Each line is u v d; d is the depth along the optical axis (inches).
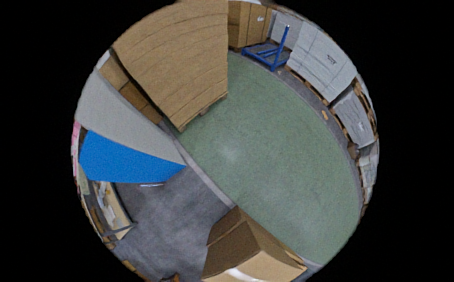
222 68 35.45
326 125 53.26
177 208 42.37
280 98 56.98
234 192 44.55
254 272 10.67
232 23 42.61
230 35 55.71
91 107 5.78
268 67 65.19
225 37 22.53
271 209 42.19
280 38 67.80
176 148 48.99
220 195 44.24
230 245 19.58
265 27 51.53
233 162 47.77
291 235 37.55
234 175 46.37
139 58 12.75
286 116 53.80
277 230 39.10
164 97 28.62
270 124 52.38
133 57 11.21
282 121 52.94
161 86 24.51
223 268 12.00
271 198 43.53
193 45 19.76
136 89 28.37
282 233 38.40
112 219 29.80
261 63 66.36
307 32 21.81
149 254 32.30
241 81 59.90
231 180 45.85
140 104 35.00
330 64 29.32
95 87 5.98
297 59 49.12
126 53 8.73
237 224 27.35
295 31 44.82
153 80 20.84
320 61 34.83
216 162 47.79
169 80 24.95
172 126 52.28
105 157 10.80
